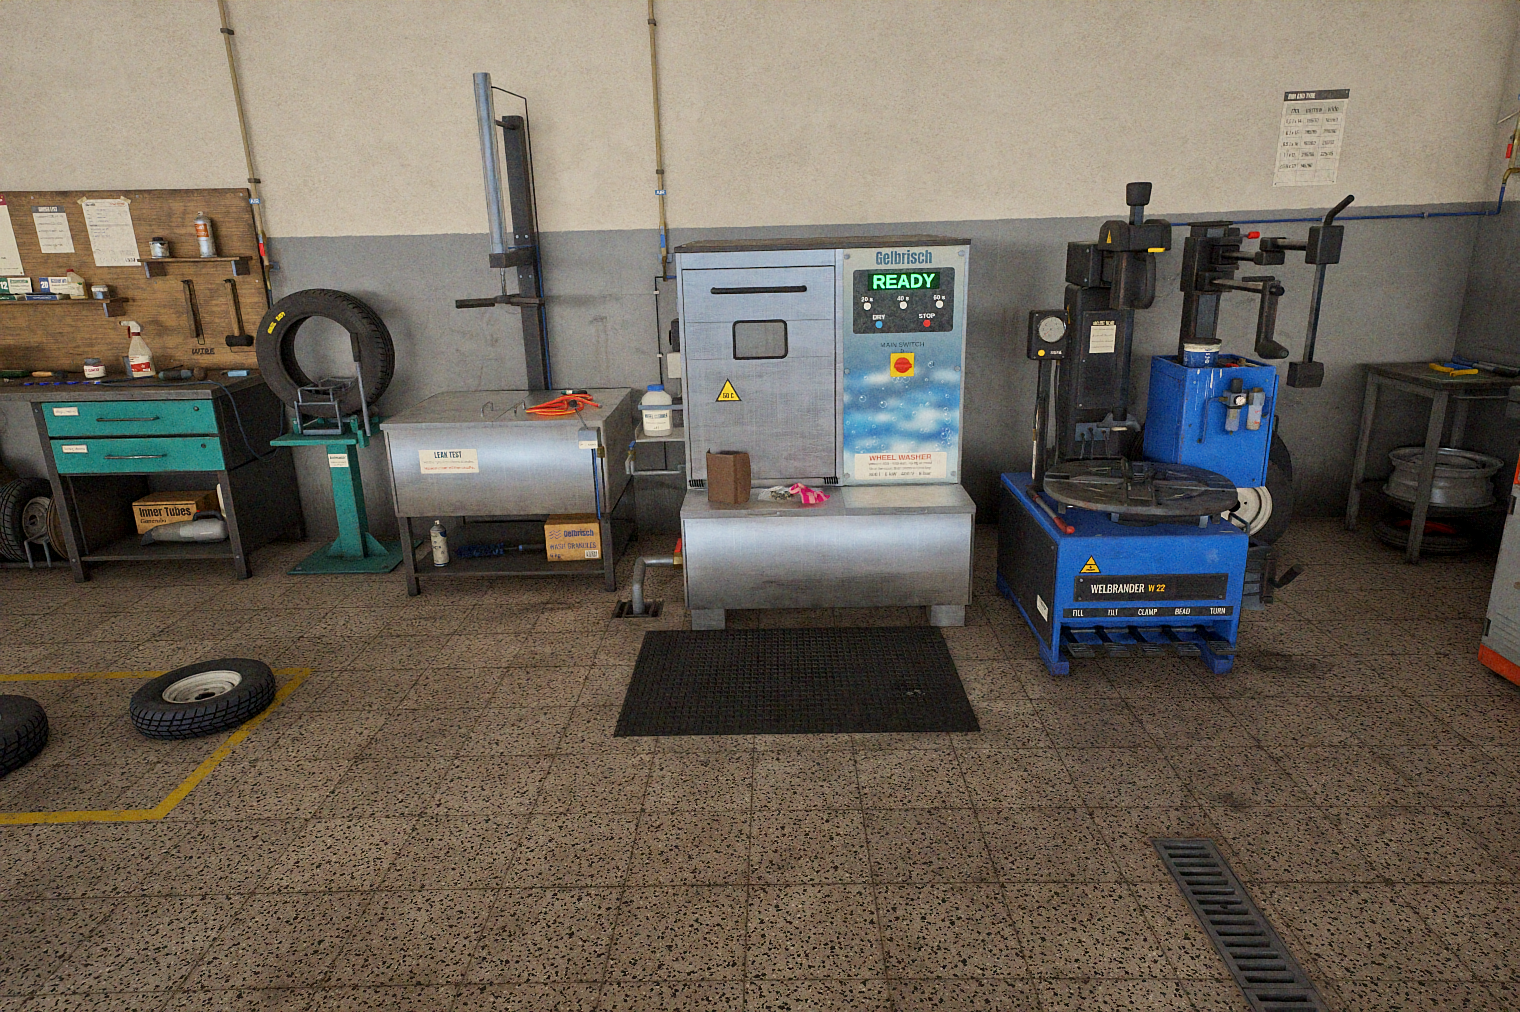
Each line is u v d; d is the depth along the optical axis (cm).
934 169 447.3
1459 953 208.3
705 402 378.5
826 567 364.8
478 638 375.3
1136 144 443.0
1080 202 450.5
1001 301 463.8
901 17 429.5
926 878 233.7
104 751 302.4
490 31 433.9
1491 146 441.4
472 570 419.9
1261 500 430.4
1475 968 204.3
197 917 228.5
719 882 234.2
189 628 393.0
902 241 359.2
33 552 461.0
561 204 454.3
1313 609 382.0
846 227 455.2
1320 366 298.3
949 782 272.4
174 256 461.4
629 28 432.5
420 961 212.4
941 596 367.4
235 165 452.0
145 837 259.1
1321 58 432.0
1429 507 425.0
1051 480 336.3
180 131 448.3
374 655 363.1
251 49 437.8
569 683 336.6
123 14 434.9
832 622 380.9
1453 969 204.1
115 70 441.5
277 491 474.0
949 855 241.8
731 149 446.2
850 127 442.7
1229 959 207.3
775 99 439.8
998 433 482.3
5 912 233.0
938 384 375.4
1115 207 450.9
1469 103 436.5
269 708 325.7
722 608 370.3
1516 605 310.3
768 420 380.1
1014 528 377.2
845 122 442.1
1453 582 405.4
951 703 314.3
